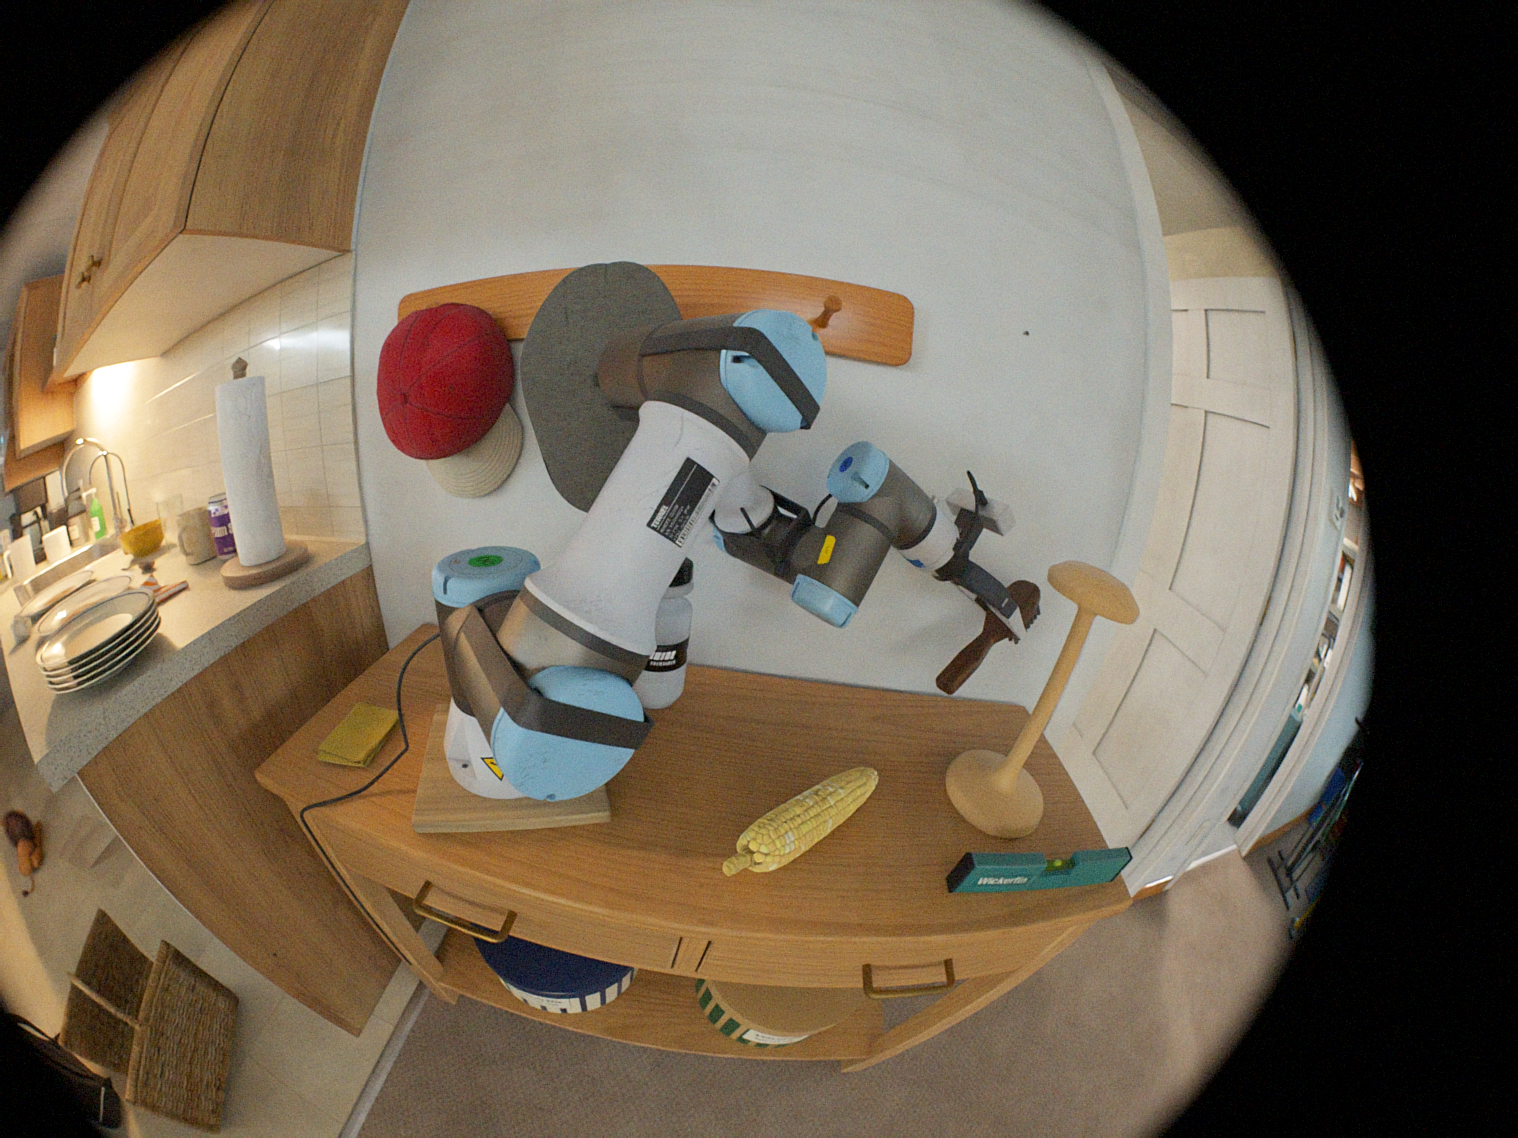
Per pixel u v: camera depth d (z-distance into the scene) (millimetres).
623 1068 647
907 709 553
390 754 449
